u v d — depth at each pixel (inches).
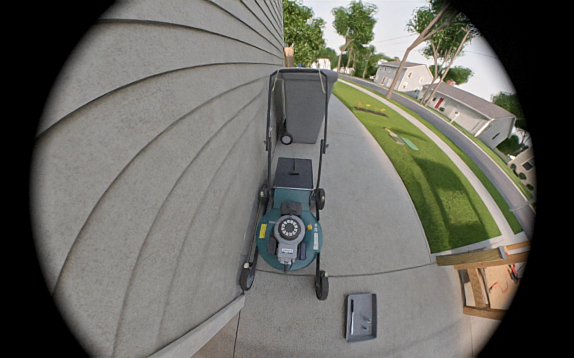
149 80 4.50
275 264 26.80
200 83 9.49
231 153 20.30
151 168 6.75
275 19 25.81
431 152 62.71
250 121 26.79
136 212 5.57
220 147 16.49
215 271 16.20
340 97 138.34
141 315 3.96
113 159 3.70
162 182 7.86
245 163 26.94
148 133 5.81
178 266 9.32
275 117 55.69
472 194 35.35
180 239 9.86
